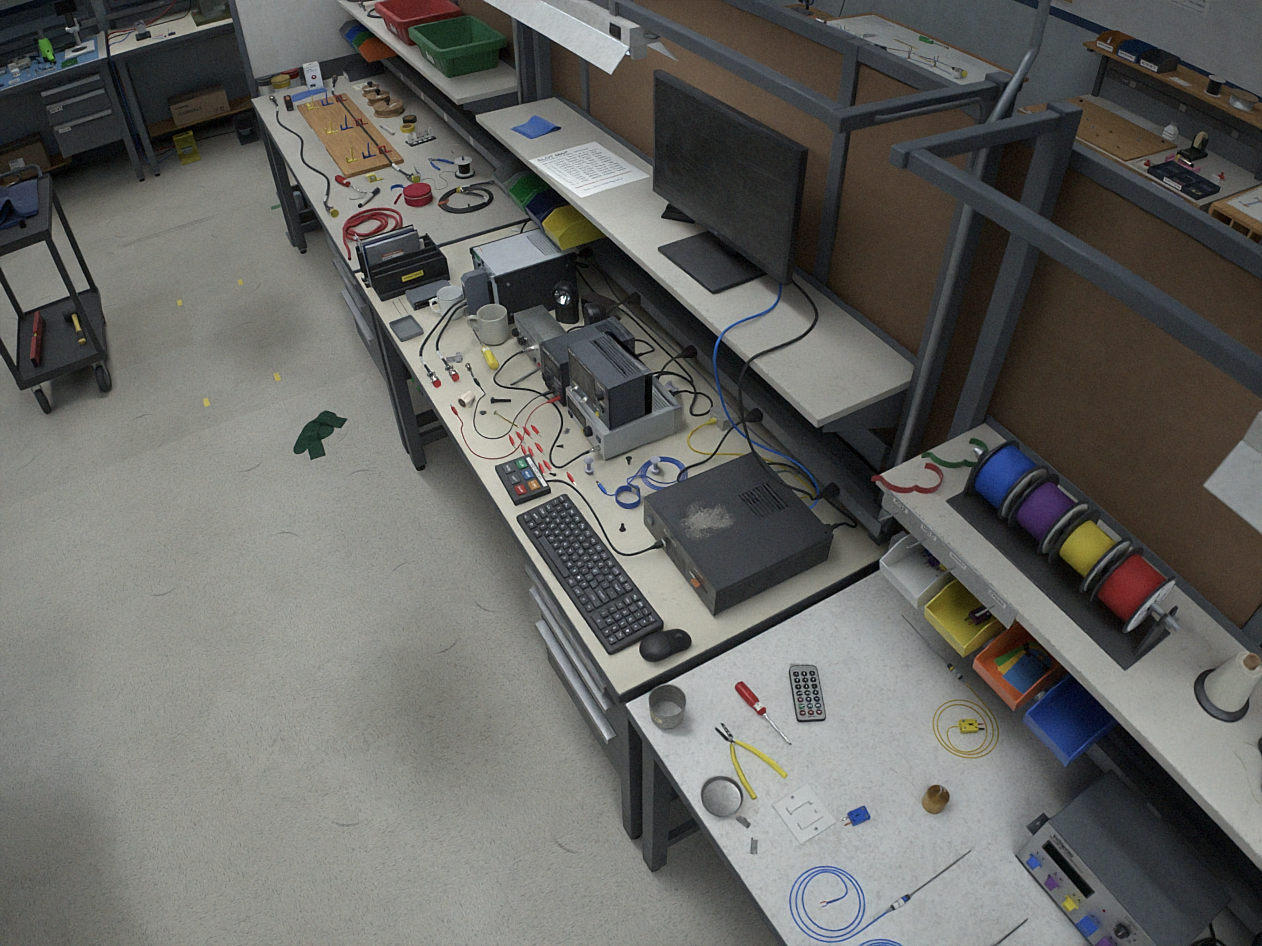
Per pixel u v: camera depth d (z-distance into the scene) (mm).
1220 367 748
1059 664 1368
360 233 2920
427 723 2614
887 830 1478
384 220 3002
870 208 1638
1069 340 1335
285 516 3221
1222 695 1102
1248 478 723
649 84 2169
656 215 2092
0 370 3916
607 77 2347
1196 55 3485
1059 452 1442
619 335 2259
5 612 2872
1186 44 3505
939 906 1377
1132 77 3832
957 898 1385
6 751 2477
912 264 1596
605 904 2228
